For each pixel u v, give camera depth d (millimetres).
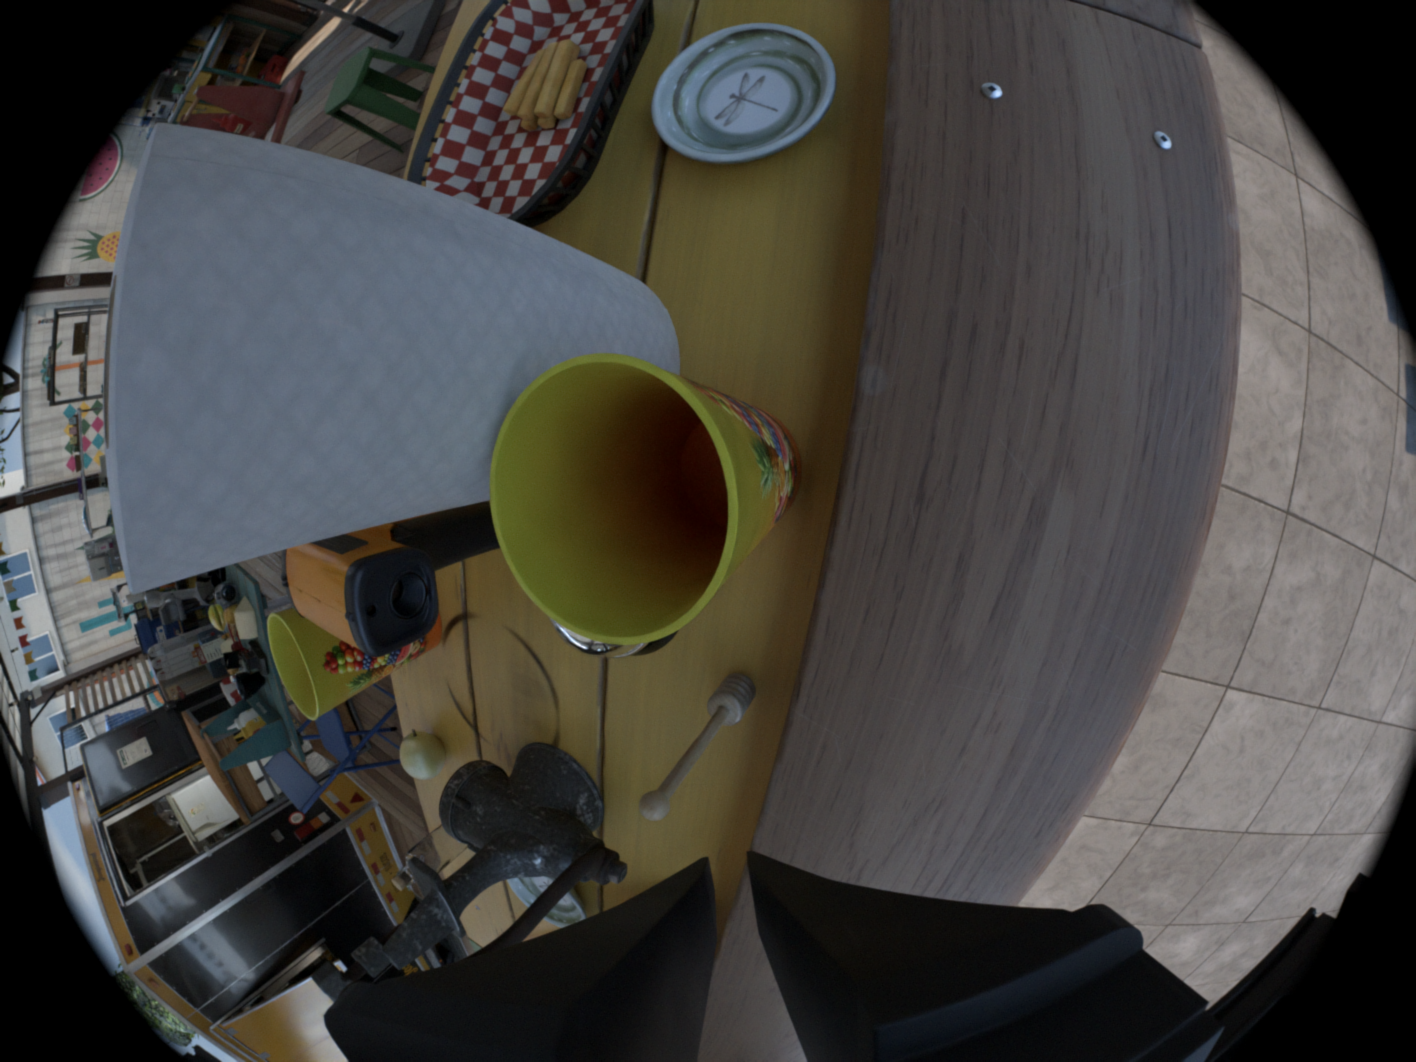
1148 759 966
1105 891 1071
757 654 263
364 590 153
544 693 332
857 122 176
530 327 137
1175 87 77
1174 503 131
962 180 132
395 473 116
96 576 2339
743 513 123
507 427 135
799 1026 54
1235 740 837
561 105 211
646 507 219
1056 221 124
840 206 193
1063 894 1133
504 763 375
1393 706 487
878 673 190
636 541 200
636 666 295
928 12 109
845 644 192
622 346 188
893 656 186
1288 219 467
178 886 1332
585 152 215
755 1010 284
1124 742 155
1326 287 463
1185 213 99
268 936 1685
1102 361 131
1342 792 612
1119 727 154
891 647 185
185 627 3587
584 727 326
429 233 99
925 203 140
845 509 180
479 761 330
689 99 190
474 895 248
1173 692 913
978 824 187
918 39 116
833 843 217
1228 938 853
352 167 81
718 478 246
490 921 506
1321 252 436
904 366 160
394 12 1234
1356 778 577
